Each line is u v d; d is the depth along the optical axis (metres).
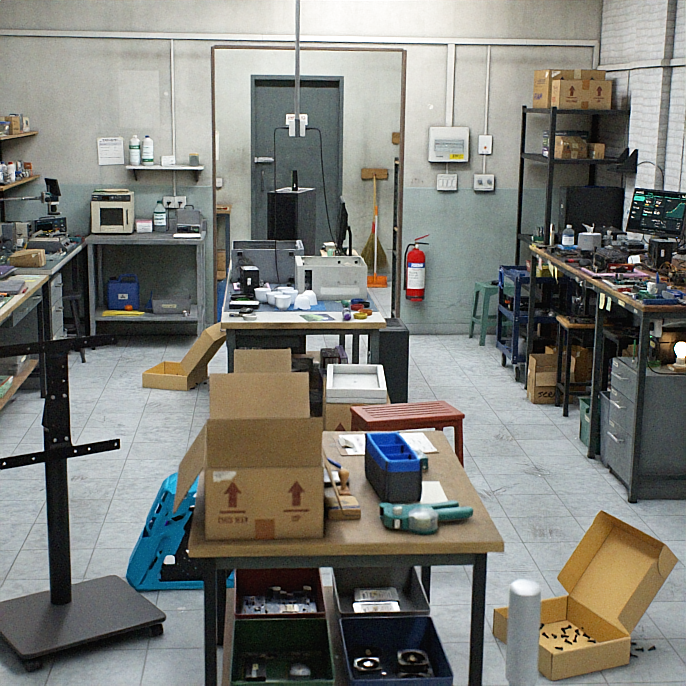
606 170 8.661
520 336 7.771
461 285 9.139
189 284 8.981
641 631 4.094
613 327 6.563
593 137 8.882
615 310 7.820
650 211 7.095
